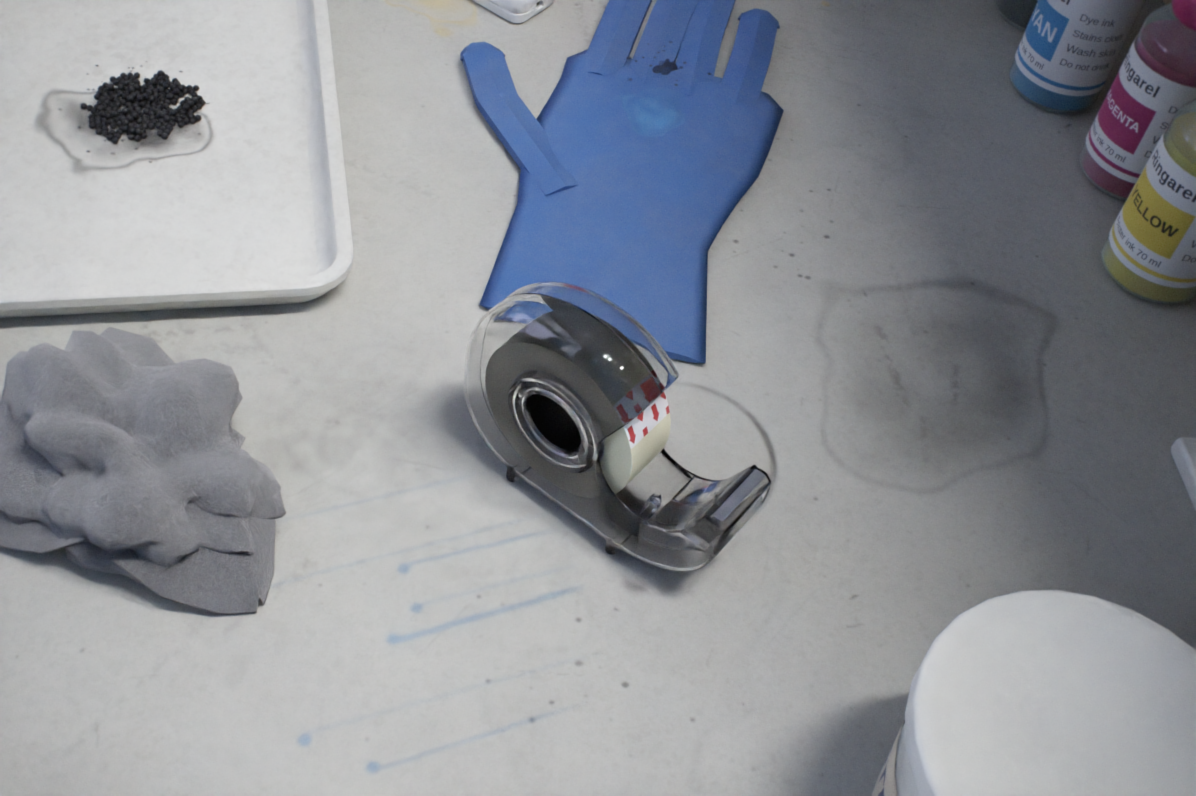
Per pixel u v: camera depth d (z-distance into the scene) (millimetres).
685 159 536
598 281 488
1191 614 430
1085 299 521
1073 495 457
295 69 552
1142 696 318
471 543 416
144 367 406
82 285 462
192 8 571
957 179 560
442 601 402
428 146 535
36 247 471
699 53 580
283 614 393
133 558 381
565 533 423
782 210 535
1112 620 330
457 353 466
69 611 386
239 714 371
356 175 519
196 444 392
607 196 516
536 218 507
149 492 377
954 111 591
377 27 582
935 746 302
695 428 457
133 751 361
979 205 551
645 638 402
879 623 415
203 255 478
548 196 515
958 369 489
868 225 535
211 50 554
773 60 600
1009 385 487
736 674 397
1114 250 522
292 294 457
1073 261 535
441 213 511
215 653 382
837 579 423
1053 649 323
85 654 378
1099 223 552
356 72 560
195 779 358
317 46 544
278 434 435
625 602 409
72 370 396
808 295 505
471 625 398
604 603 408
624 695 389
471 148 537
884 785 338
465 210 513
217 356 453
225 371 407
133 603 390
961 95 599
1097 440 474
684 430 455
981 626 325
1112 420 481
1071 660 322
